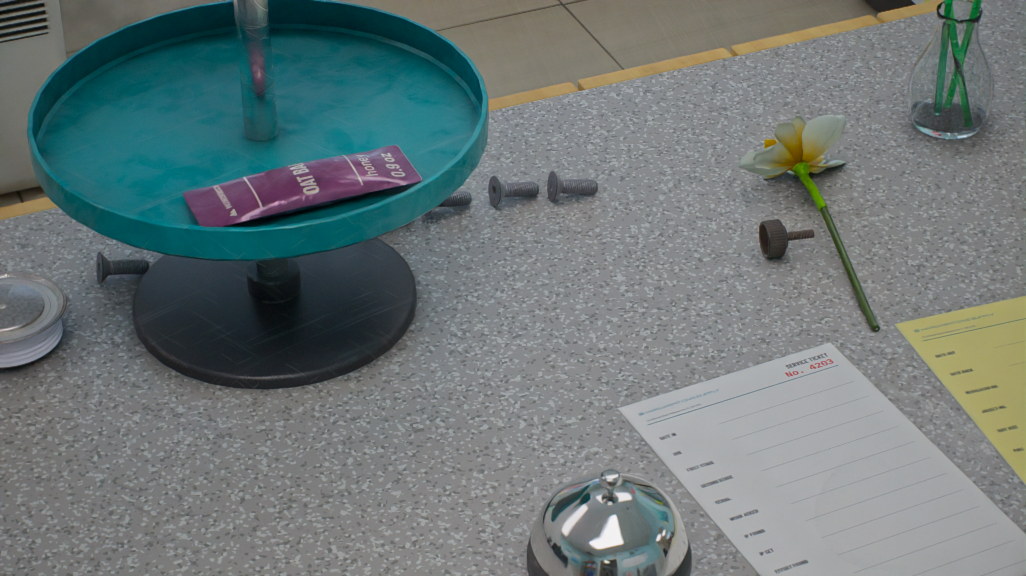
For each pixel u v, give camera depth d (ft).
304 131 4.458
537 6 12.267
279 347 4.502
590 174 5.057
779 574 4.004
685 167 5.075
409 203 4.171
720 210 4.935
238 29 4.306
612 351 4.533
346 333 4.538
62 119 4.504
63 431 4.351
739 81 5.374
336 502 4.175
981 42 5.508
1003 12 5.626
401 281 4.685
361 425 4.355
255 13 4.278
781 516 4.127
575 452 4.282
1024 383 4.432
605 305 4.659
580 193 4.975
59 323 4.552
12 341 4.440
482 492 4.193
